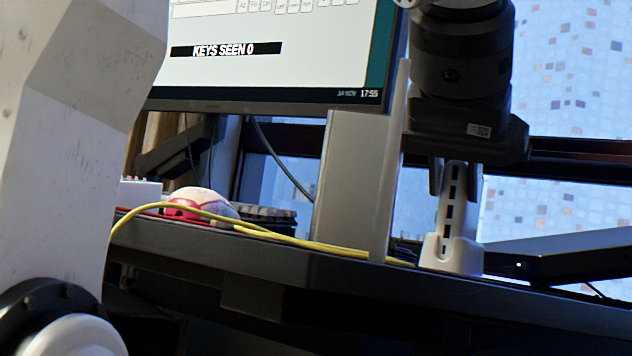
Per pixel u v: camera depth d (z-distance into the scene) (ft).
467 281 2.638
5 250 2.005
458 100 3.219
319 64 5.234
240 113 5.648
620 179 5.267
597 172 5.375
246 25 5.763
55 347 1.932
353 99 4.997
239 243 2.610
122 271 7.574
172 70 6.240
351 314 3.167
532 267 3.532
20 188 2.025
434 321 3.333
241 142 7.692
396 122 2.606
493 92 3.154
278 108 5.408
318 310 3.105
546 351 3.586
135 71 2.189
